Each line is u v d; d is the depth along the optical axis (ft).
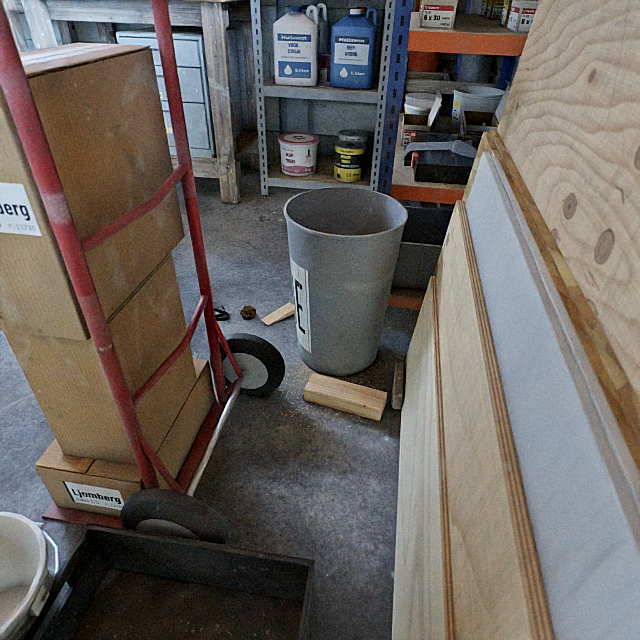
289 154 7.617
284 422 3.889
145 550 2.645
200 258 3.160
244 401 4.071
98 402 2.624
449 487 2.119
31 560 2.671
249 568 2.583
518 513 1.406
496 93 5.933
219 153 7.157
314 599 2.782
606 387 1.345
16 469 3.457
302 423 3.885
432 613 1.859
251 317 5.040
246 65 7.909
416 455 2.825
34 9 6.401
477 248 2.746
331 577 2.887
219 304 5.270
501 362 1.931
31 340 2.413
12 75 1.491
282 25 6.542
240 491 3.355
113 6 6.330
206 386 3.798
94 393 2.583
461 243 2.947
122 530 2.592
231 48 7.409
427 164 4.192
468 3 6.675
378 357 4.594
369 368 4.457
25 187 1.760
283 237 6.682
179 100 2.587
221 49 6.302
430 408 2.693
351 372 4.329
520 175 2.846
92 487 2.962
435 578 1.915
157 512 2.573
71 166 1.957
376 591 2.828
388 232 3.457
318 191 4.122
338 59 6.721
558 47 2.612
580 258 1.844
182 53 6.395
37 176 1.681
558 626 1.139
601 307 1.615
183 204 7.560
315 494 3.351
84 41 8.366
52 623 2.371
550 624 1.165
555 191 2.242
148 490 2.637
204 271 3.229
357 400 3.917
